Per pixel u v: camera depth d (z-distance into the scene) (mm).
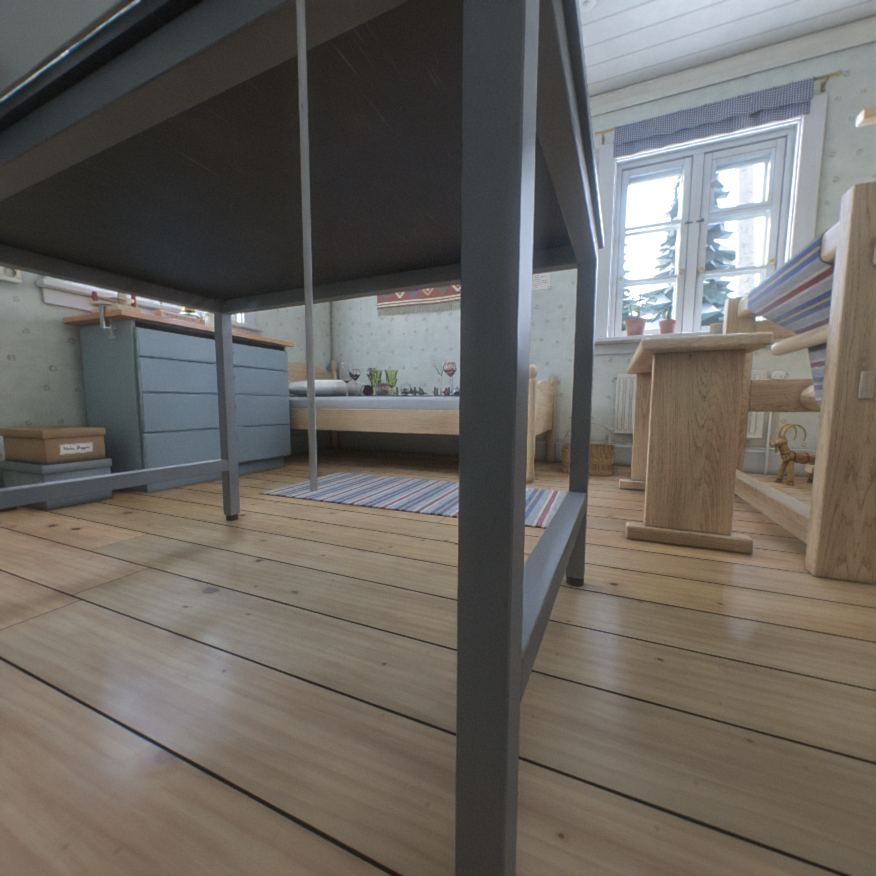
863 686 583
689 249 2479
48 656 643
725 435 1100
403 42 370
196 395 1965
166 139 508
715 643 686
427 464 2701
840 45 2083
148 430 1766
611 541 1196
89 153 476
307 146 248
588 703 547
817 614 783
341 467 2559
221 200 661
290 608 797
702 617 770
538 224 744
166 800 411
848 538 922
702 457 1126
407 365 3287
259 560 1040
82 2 375
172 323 1813
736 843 373
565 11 341
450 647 672
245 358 2218
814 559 956
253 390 2277
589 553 1098
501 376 251
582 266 833
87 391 1879
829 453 922
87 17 374
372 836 378
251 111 459
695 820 394
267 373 2365
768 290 1403
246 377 2230
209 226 758
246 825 387
